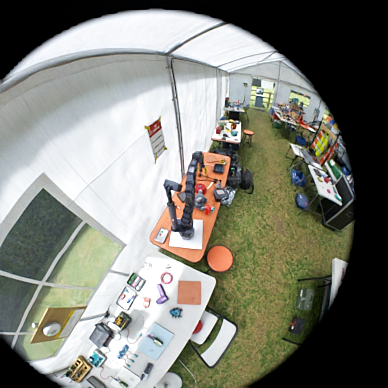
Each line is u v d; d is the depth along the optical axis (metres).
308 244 1.212
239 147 3.005
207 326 0.872
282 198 1.821
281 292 1.052
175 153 1.291
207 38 0.471
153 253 1.173
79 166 0.482
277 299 1.025
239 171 1.912
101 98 0.427
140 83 0.554
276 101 3.925
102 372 0.540
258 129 3.505
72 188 0.485
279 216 1.663
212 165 1.682
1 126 0.171
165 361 0.587
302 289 0.881
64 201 0.466
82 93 0.351
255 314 1.034
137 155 0.792
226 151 2.114
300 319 0.651
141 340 0.727
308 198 1.608
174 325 0.764
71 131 0.389
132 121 0.640
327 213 1.110
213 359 0.520
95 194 0.609
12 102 0.166
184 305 0.845
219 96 2.773
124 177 0.758
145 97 0.640
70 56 0.215
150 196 1.119
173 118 1.016
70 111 0.350
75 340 0.677
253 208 1.889
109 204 0.718
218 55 0.998
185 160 1.643
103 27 0.164
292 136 2.931
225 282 1.405
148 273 1.069
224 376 0.632
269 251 1.424
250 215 1.845
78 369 0.514
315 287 0.817
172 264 1.071
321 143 1.284
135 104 0.601
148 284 1.010
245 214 1.875
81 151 0.461
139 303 0.924
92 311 0.827
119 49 0.338
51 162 0.372
